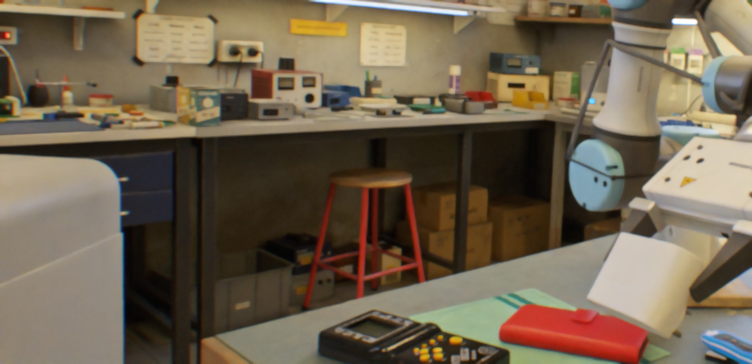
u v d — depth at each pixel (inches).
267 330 31.00
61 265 36.87
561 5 150.79
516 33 156.57
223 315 100.42
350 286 122.76
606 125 34.96
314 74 108.17
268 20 115.32
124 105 92.12
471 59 147.87
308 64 121.27
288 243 114.94
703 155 25.35
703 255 38.20
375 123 100.67
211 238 86.63
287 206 121.31
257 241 118.07
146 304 93.44
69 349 37.86
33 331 35.11
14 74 91.58
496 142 155.75
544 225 148.99
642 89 34.72
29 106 92.38
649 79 34.75
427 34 138.91
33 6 88.21
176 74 105.95
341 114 105.09
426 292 36.78
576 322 31.83
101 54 98.51
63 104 85.03
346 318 32.82
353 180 105.67
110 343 41.43
